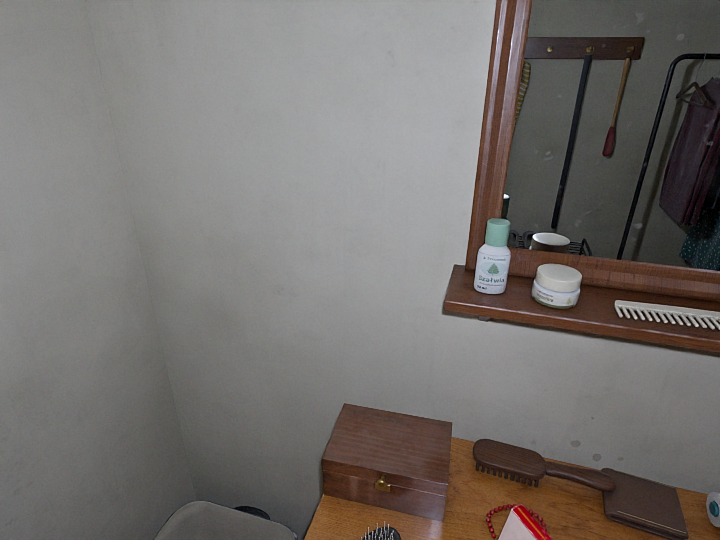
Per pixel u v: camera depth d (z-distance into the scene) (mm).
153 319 997
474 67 614
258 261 856
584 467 799
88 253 810
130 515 1006
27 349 721
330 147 721
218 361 1002
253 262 860
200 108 759
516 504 731
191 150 798
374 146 699
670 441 760
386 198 729
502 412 835
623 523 698
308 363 926
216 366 1010
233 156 778
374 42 638
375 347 859
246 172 784
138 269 934
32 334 726
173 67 743
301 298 862
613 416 772
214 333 969
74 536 861
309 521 1148
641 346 707
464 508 724
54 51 701
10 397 704
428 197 708
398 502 708
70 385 809
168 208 866
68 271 775
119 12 730
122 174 862
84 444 856
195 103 758
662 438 762
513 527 570
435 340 813
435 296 776
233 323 941
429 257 749
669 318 581
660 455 776
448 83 631
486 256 622
